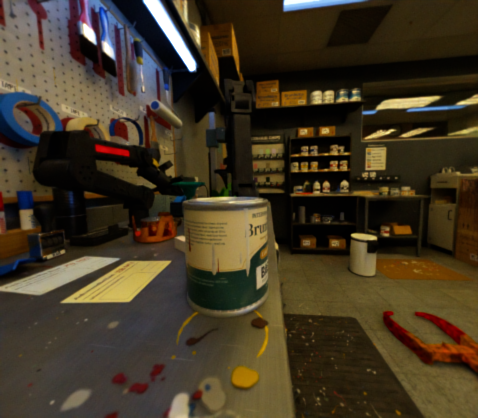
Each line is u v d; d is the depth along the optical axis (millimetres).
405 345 1164
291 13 1999
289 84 3031
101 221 685
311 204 3121
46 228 368
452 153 2842
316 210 3120
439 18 2095
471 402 856
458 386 925
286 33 2264
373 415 805
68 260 363
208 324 186
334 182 3049
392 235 2656
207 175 1958
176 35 893
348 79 2923
